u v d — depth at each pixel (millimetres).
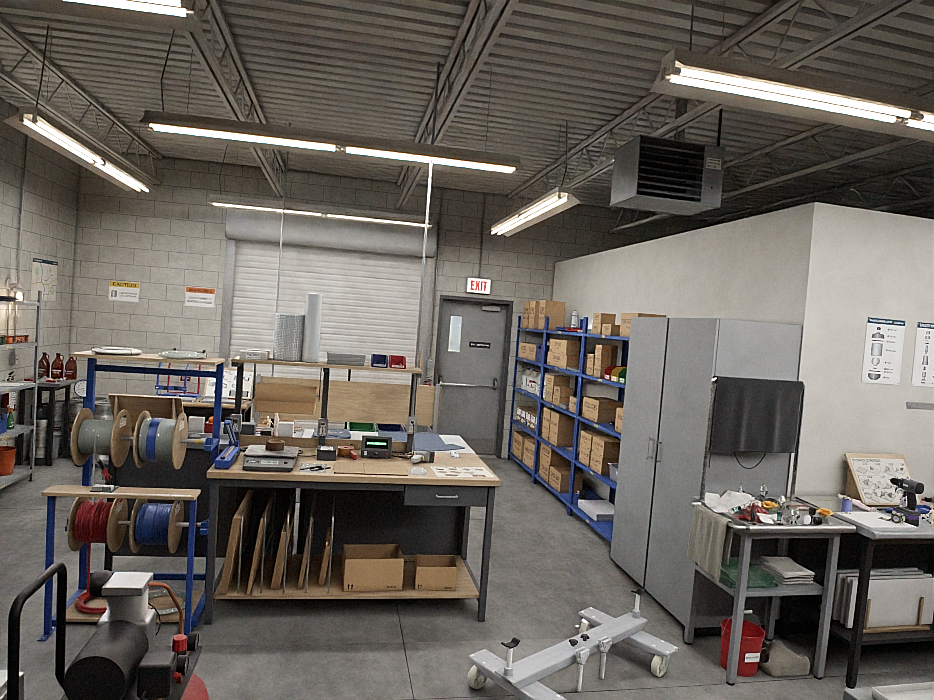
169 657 1507
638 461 4671
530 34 3791
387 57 4318
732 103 2805
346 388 6172
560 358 7000
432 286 8464
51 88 5388
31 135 4307
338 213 7014
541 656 3147
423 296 8368
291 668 3213
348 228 7829
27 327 6572
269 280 8034
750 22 3405
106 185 7630
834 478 4015
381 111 5498
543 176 7222
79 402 7211
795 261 4024
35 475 6165
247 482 3585
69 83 5123
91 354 3506
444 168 4466
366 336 8300
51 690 2837
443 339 8691
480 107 5211
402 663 3350
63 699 1474
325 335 8186
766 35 3553
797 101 2744
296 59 4484
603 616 3759
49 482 5981
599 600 4339
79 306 7641
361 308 8266
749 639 3422
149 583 1650
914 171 5764
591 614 3775
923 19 3229
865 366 4013
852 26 2681
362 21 3781
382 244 7928
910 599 3613
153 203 7746
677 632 3936
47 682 2893
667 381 4336
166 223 7787
